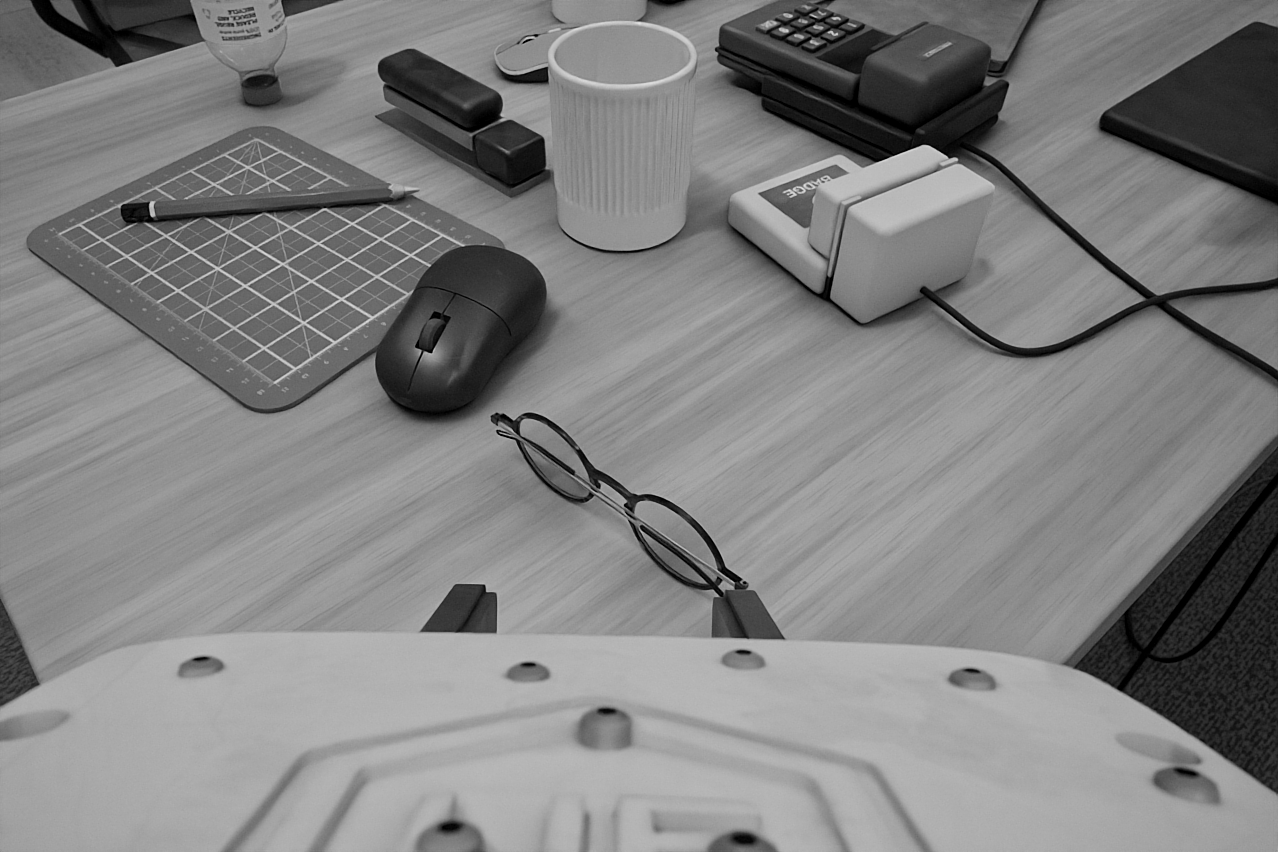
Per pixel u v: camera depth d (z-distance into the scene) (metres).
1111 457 0.432
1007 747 0.066
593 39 0.524
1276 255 0.540
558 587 0.382
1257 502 0.496
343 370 0.470
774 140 0.631
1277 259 0.538
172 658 0.081
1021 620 0.371
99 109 0.661
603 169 0.504
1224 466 0.428
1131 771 0.063
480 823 0.054
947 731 0.068
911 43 0.598
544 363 0.476
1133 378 0.469
